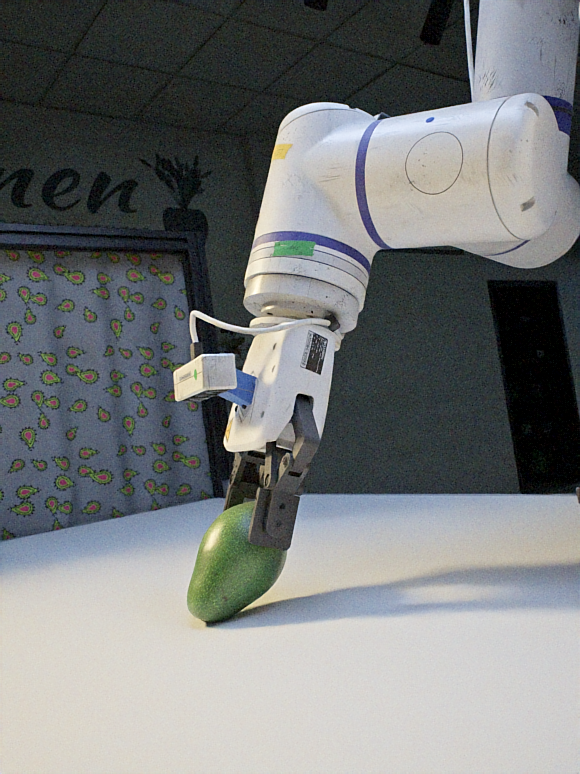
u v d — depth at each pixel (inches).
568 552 22.23
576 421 286.87
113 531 45.32
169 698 14.59
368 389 221.25
